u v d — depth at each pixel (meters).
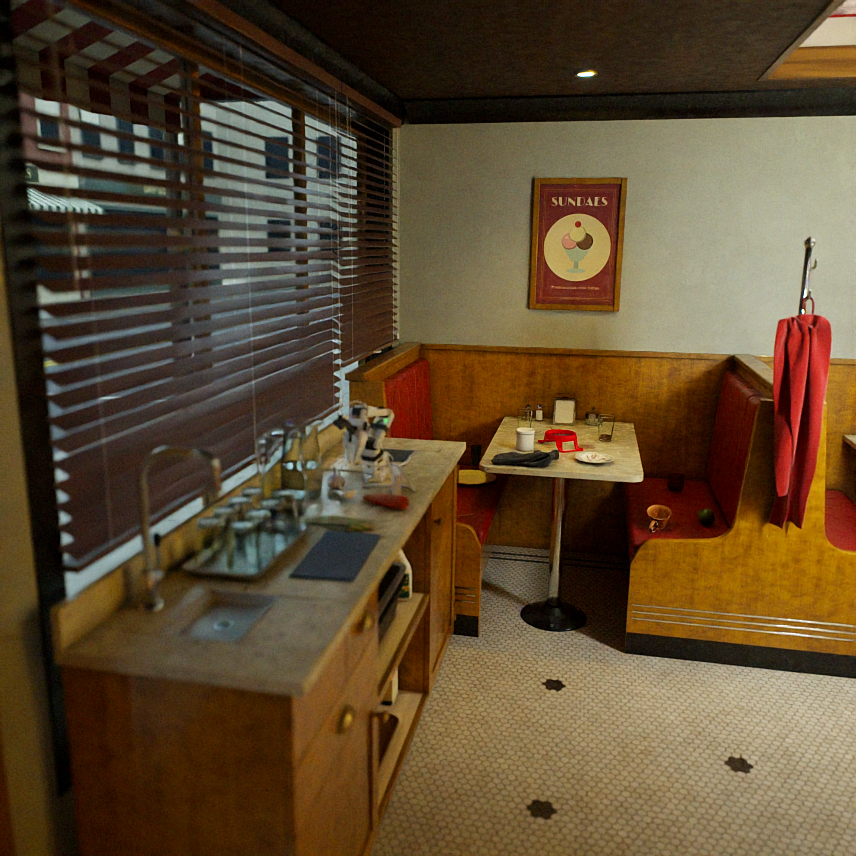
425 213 4.217
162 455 1.605
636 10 2.440
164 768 1.531
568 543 4.424
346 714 1.753
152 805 1.557
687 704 2.963
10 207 1.426
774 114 3.760
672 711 2.917
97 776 1.570
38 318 1.514
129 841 1.588
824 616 3.122
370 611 1.948
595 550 4.401
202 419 2.165
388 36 2.777
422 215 4.223
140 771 1.545
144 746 1.530
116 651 1.506
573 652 3.333
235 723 1.474
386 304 4.000
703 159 3.884
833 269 3.869
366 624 1.856
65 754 1.671
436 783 2.514
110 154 1.655
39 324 1.518
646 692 3.040
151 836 1.574
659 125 3.892
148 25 2.018
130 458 1.806
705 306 4.027
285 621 1.633
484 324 4.278
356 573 1.867
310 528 2.167
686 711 2.918
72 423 1.580
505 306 4.235
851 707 2.955
